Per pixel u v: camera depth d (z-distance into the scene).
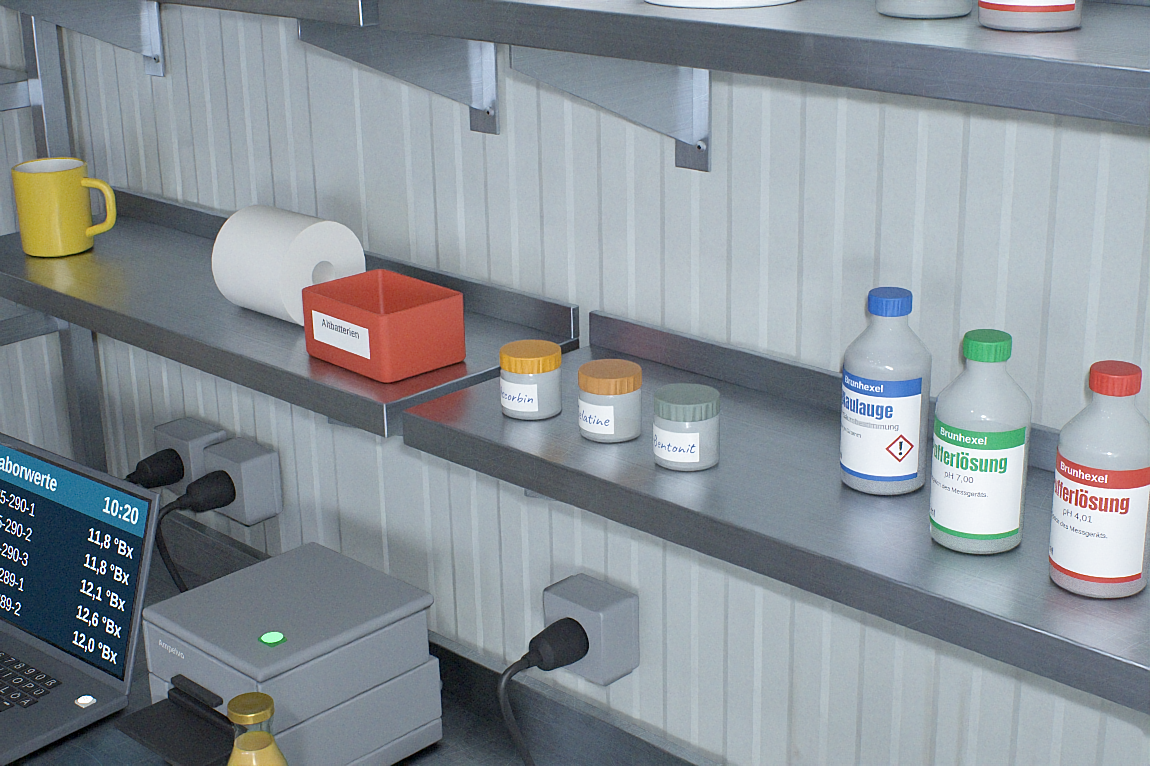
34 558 1.897
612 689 1.663
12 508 1.925
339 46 1.426
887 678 1.418
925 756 1.413
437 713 1.706
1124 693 0.979
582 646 1.567
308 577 1.707
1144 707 0.972
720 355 1.424
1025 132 1.204
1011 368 1.262
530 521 1.687
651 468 1.256
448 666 1.788
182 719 1.620
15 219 2.258
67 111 2.095
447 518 1.778
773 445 1.293
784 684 1.504
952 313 1.285
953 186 1.256
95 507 1.833
